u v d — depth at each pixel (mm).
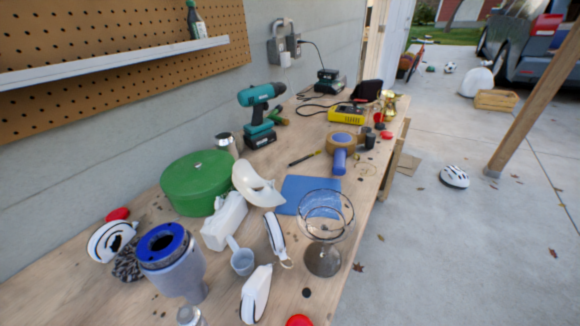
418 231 1499
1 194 416
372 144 757
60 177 483
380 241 1450
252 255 437
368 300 1168
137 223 538
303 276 425
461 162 2099
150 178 665
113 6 467
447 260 1325
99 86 482
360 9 1939
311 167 707
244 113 962
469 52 6140
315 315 371
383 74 3401
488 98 2935
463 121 2782
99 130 524
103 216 579
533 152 2189
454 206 1663
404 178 1949
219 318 373
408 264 1316
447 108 3129
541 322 1056
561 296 1141
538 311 1092
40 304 405
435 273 1266
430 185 1861
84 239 519
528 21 3042
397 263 1324
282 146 821
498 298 1147
